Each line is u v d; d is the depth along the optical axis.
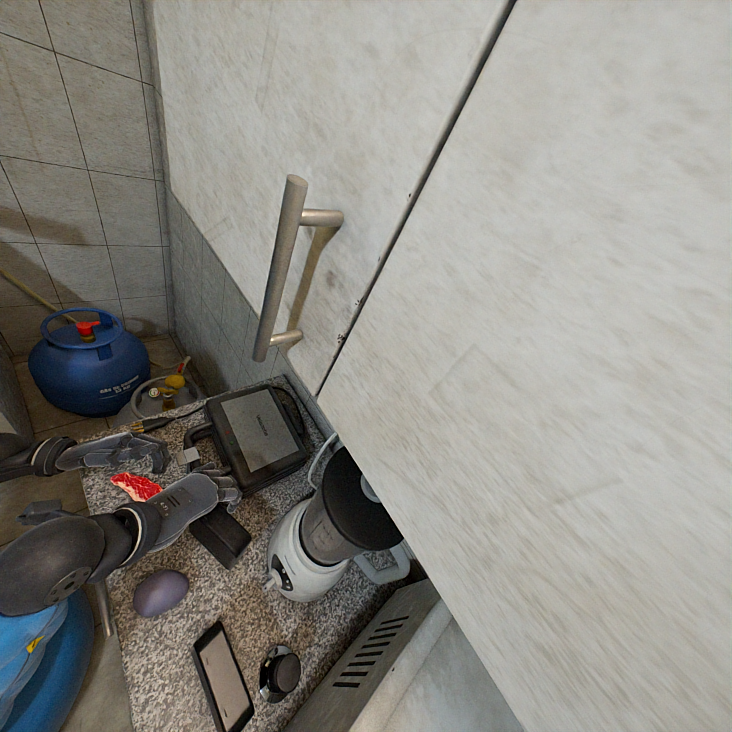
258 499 0.754
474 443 0.176
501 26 0.131
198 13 0.273
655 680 0.146
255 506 0.743
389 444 0.231
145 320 1.827
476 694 0.461
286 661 0.542
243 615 0.626
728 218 0.099
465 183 0.146
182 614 0.601
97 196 1.310
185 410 0.826
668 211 0.106
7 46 0.996
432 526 0.220
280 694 0.579
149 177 1.351
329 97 0.193
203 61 0.286
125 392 1.443
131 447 0.596
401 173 0.169
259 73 0.235
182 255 1.485
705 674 0.134
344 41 0.177
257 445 0.734
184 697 0.551
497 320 0.150
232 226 0.331
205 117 0.310
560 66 0.117
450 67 0.141
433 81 0.147
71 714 1.060
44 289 1.455
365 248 0.200
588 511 0.144
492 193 0.139
